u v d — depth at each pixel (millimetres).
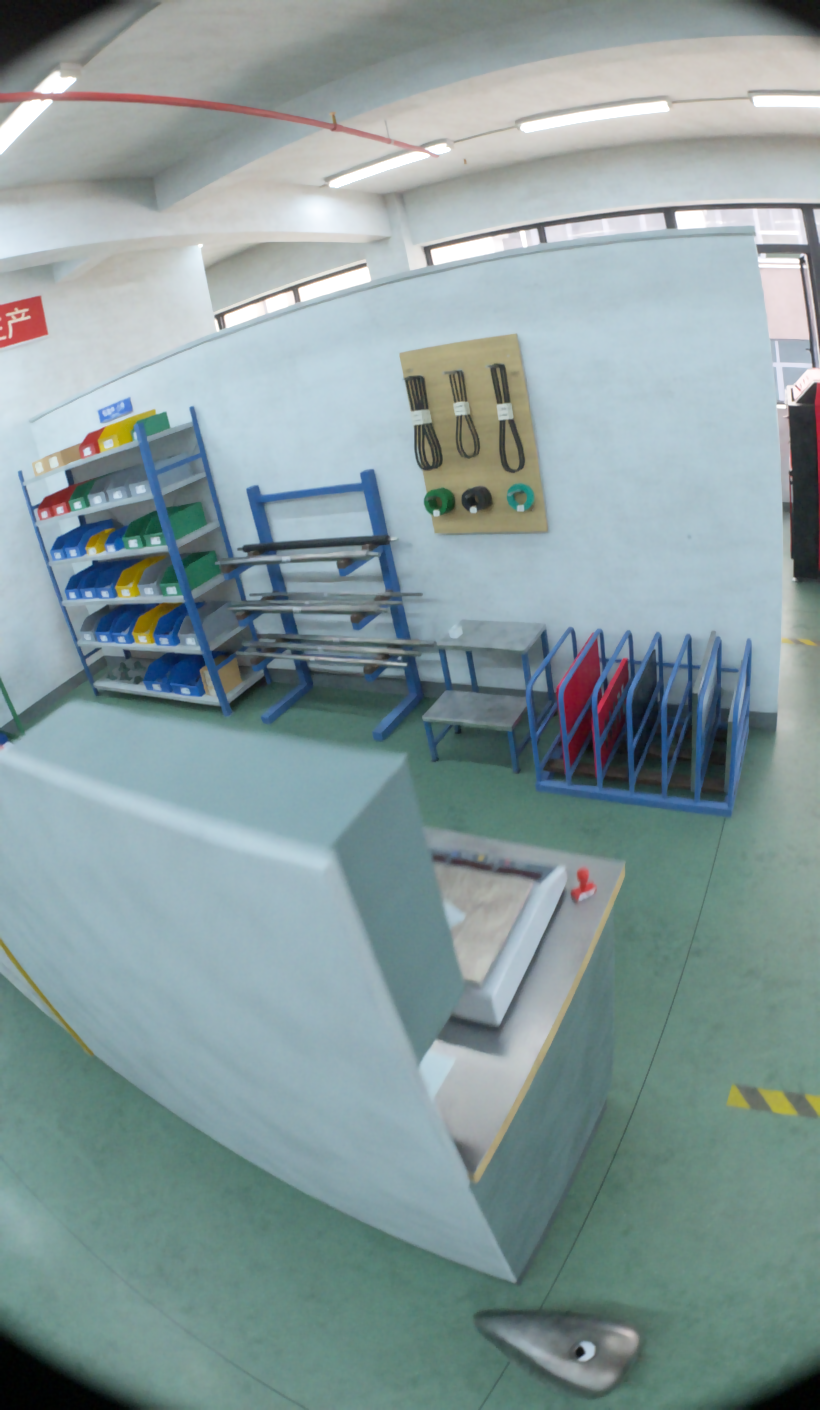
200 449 3693
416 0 1790
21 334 4107
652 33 1864
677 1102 1595
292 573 3910
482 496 2955
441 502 3185
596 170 4809
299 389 3239
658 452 2616
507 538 3164
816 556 4166
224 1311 1181
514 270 2457
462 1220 919
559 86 3061
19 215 2654
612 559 2969
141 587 4005
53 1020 2173
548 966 1093
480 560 3295
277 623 4180
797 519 4110
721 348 2257
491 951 1006
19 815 815
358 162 4351
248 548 3779
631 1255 1222
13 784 760
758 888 2212
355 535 3563
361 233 5460
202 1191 1539
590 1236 1299
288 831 571
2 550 4407
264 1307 1199
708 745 2848
